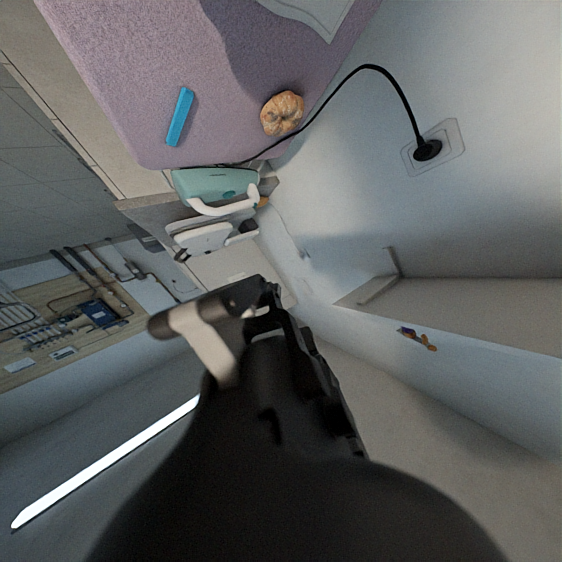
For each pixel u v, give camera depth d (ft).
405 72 0.933
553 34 0.626
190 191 1.273
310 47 0.731
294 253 3.195
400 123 1.069
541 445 1.743
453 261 1.318
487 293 1.053
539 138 0.766
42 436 5.594
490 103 0.802
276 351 0.180
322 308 3.806
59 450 4.654
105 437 4.501
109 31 0.493
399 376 3.083
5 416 5.863
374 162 1.306
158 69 0.618
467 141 0.919
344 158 1.455
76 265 6.751
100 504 2.959
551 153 0.767
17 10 1.287
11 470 4.572
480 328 0.834
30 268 6.224
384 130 1.147
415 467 2.082
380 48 0.946
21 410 6.021
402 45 0.886
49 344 6.331
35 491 3.678
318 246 2.500
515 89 0.739
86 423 5.413
